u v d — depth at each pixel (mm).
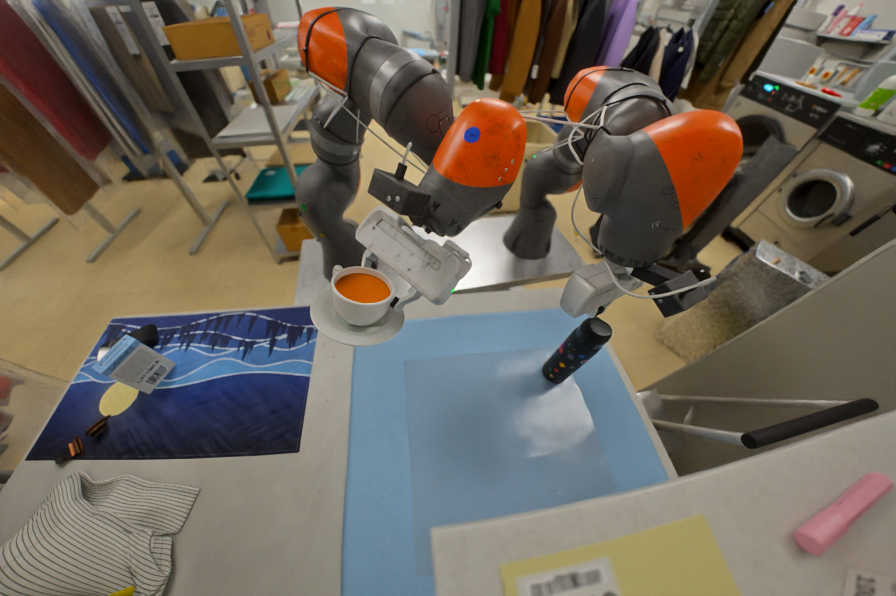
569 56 1601
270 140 1415
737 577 154
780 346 736
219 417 603
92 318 1750
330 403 640
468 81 1573
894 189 1449
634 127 384
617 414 643
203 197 2747
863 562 155
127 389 627
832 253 1901
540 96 1715
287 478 538
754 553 162
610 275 406
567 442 602
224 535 468
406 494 531
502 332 783
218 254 2204
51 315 1744
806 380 670
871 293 536
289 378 673
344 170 745
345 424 612
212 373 669
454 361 721
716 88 1717
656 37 1520
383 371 695
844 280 584
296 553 461
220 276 2049
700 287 349
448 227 387
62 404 588
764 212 2251
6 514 443
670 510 181
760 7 1280
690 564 160
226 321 770
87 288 1919
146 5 1221
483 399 660
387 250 411
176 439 566
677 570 158
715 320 1466
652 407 1083
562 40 1526
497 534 173
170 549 437
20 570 336
